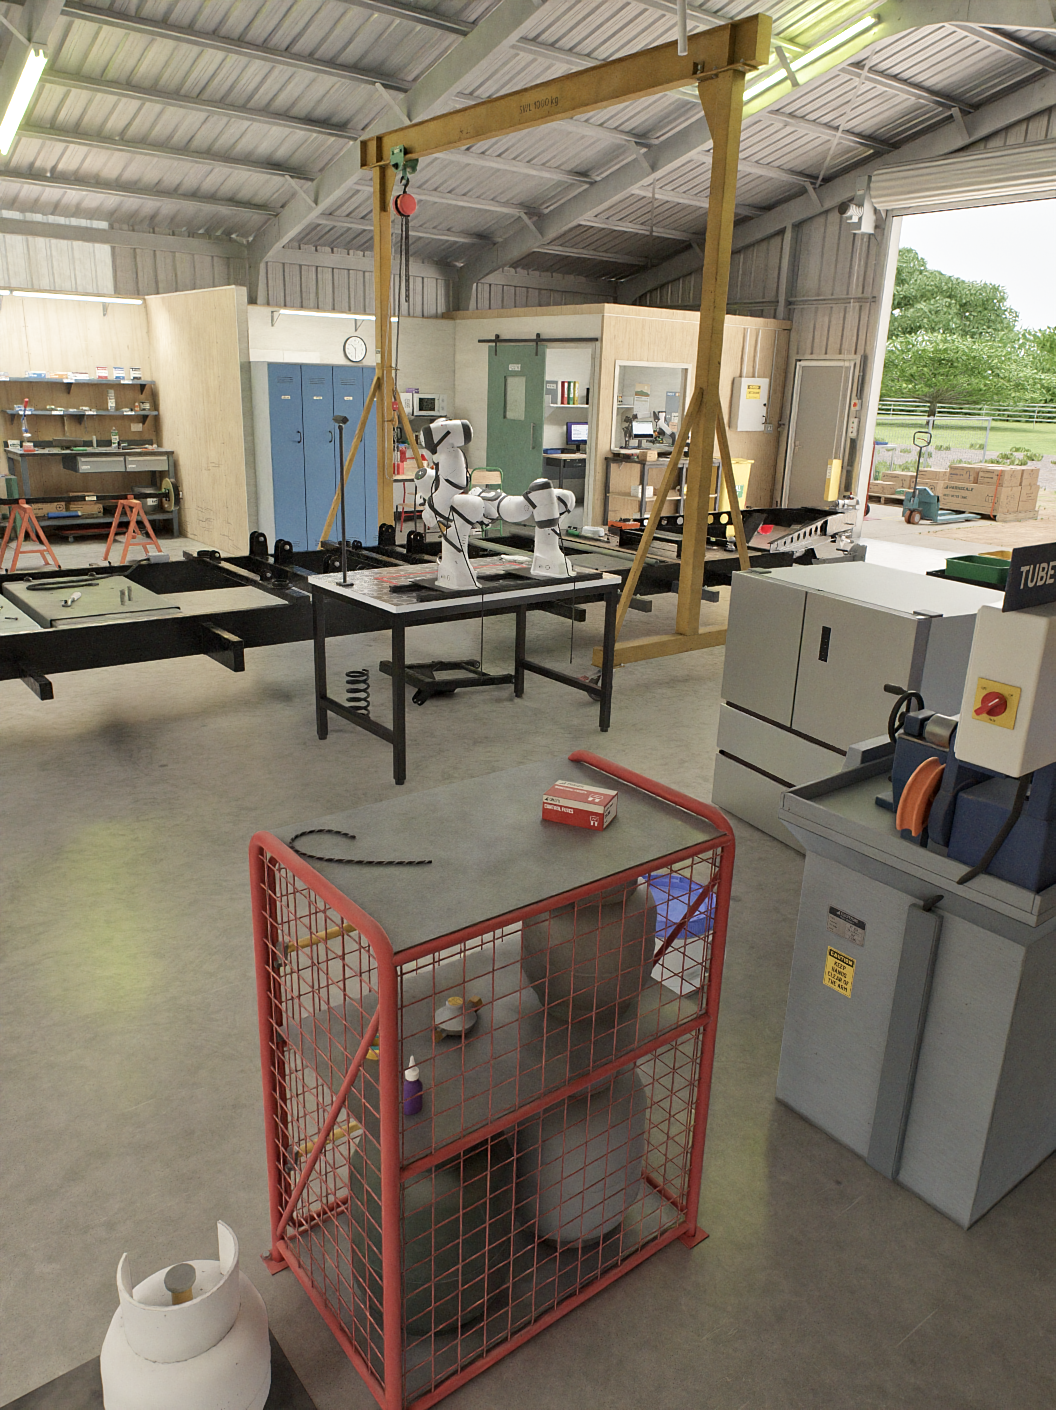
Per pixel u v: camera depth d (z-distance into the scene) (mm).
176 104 8170
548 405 13799
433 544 7319
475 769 4634
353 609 5372
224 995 2900
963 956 2061
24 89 7057
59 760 4580
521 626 5569
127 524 10583
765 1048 2745
